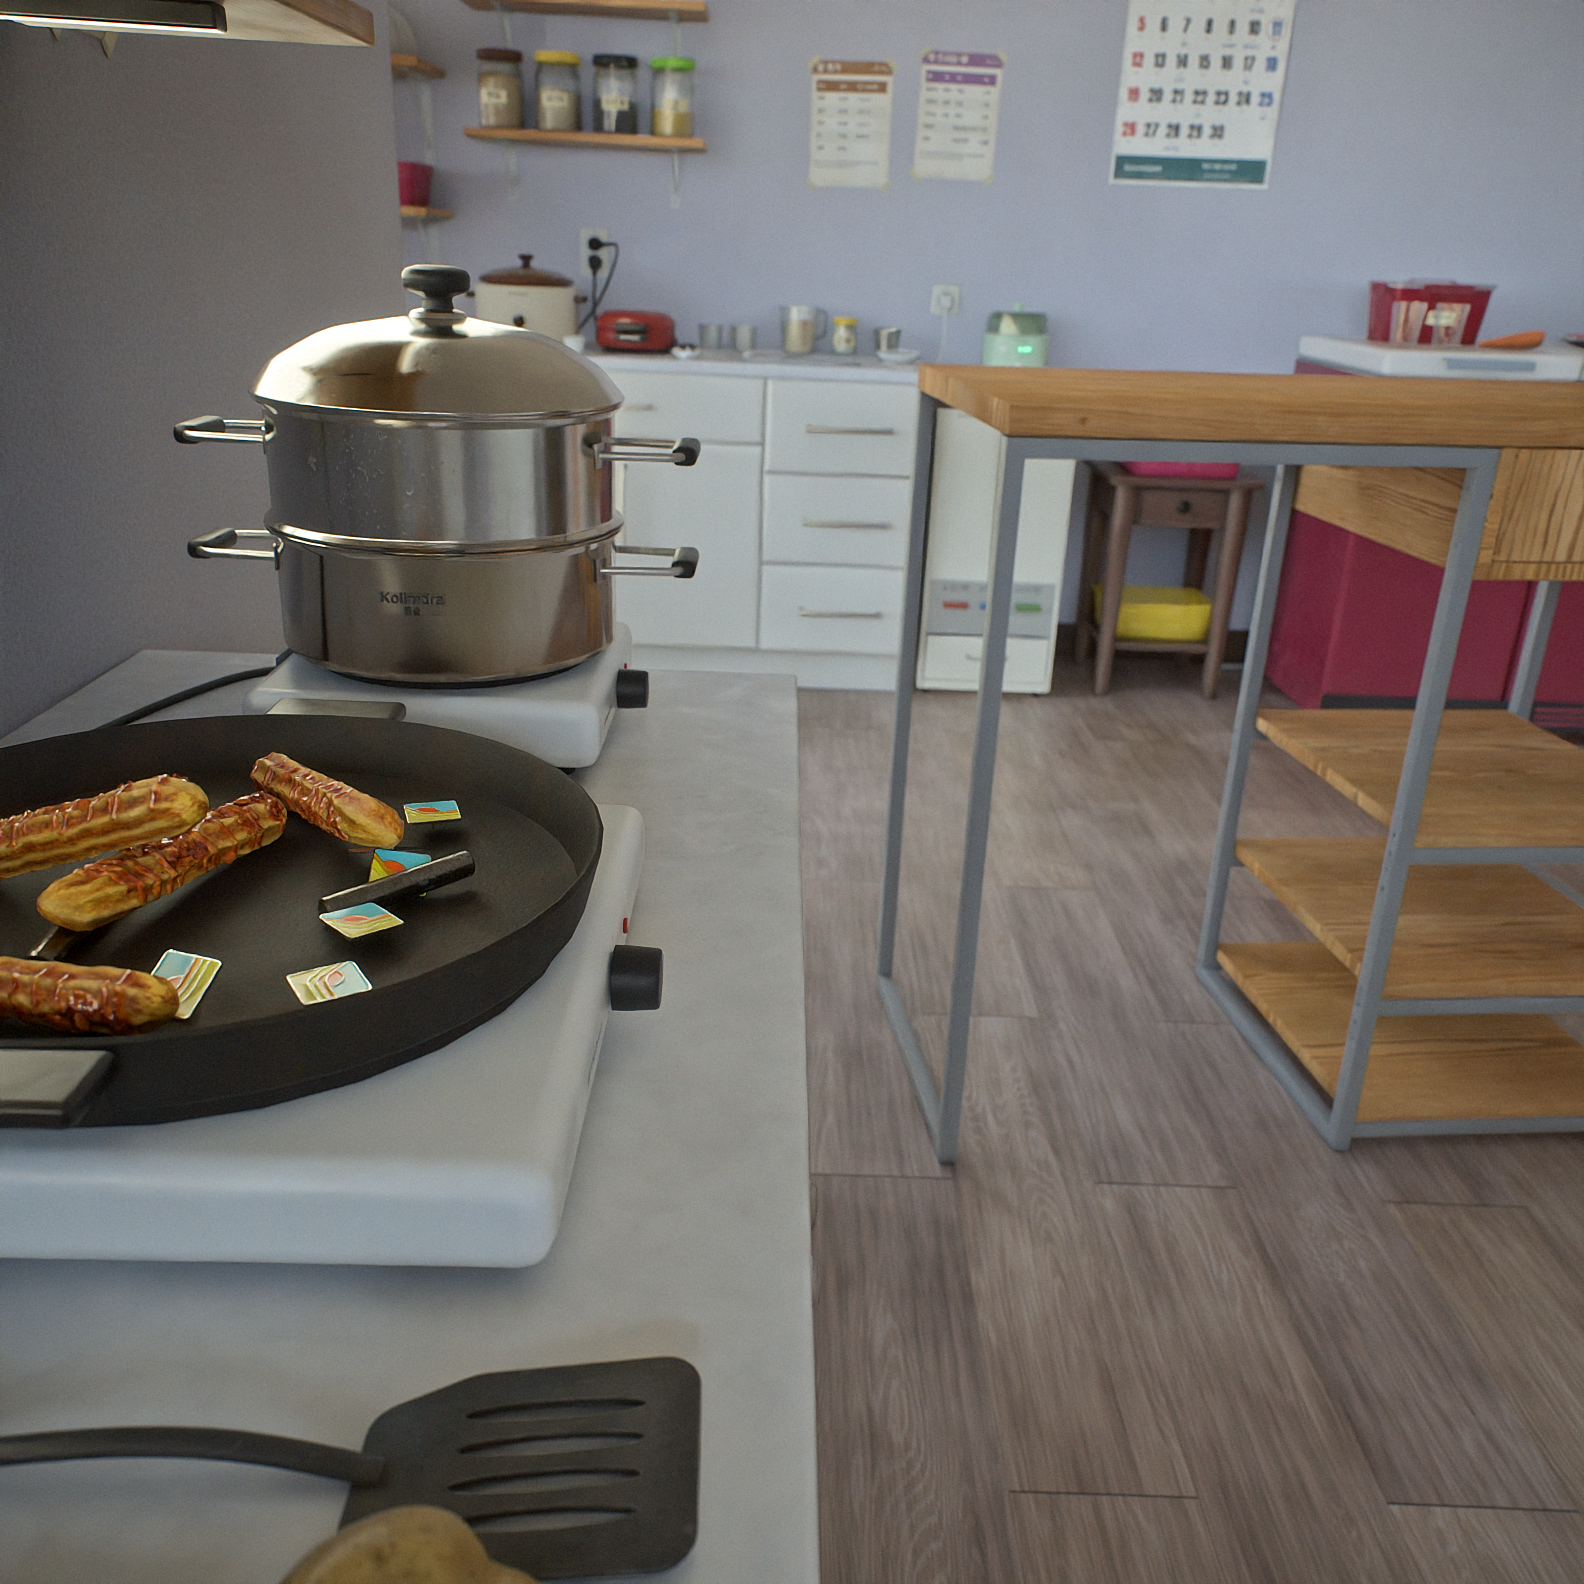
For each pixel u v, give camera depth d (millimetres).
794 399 3552
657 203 3839
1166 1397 1534
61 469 1057
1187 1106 2055
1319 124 3784
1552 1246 1802
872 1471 1426
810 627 3762
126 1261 499
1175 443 1581
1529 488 1648
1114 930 2578
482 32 3693
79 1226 471
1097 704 3863
